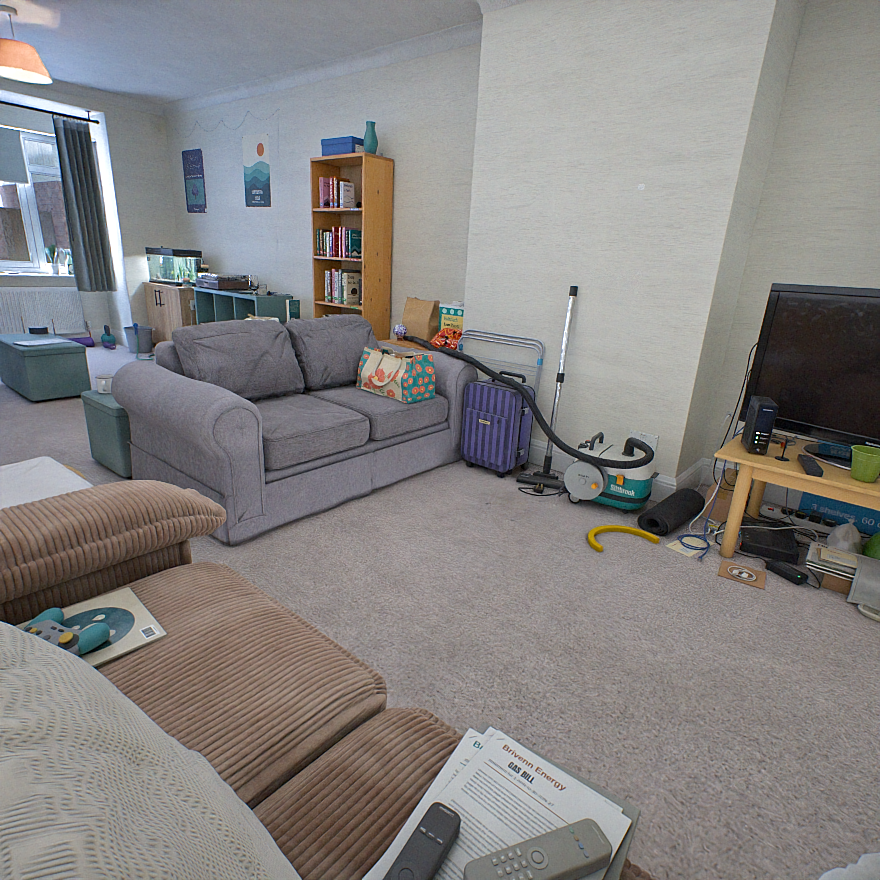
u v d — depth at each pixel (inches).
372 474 108.93
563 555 90.74
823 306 88.47
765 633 74.17
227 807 16.80
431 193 150.90
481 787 30.16
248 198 205.56
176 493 52.87
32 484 63.01
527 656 67.21
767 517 108.48
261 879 15.04
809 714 61.13
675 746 55.96
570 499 110.68
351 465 103.46
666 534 98.17
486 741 33.12
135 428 102.49
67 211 219.27
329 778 31.12
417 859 25.56
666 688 63.47
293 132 182.10
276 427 93.18
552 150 113.51
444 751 33.35
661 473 112.47
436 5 122.38
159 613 43.77
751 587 84.70
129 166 225.96
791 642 72.71
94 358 219.22
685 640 71.78
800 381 92.53
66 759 12.98
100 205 223.46
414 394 113.93
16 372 160.16
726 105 92.81
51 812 11.00
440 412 119.17
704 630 73.99
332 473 100.20
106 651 39.16
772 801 50.96
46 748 13.28
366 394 117.81
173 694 36.15
